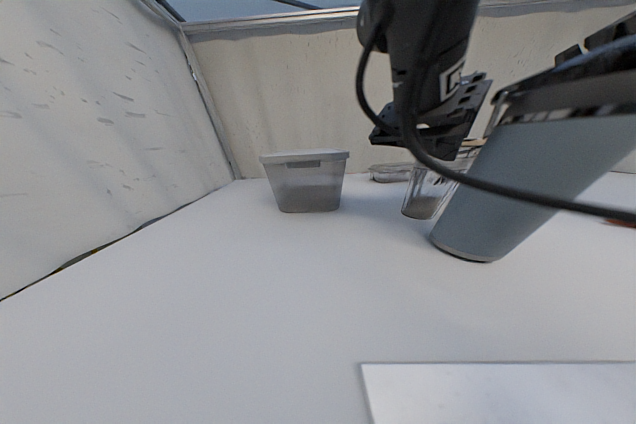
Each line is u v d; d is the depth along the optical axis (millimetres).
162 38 428
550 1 429
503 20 464
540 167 122
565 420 82
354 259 212
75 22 269
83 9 277
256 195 512
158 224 347
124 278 202
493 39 489
